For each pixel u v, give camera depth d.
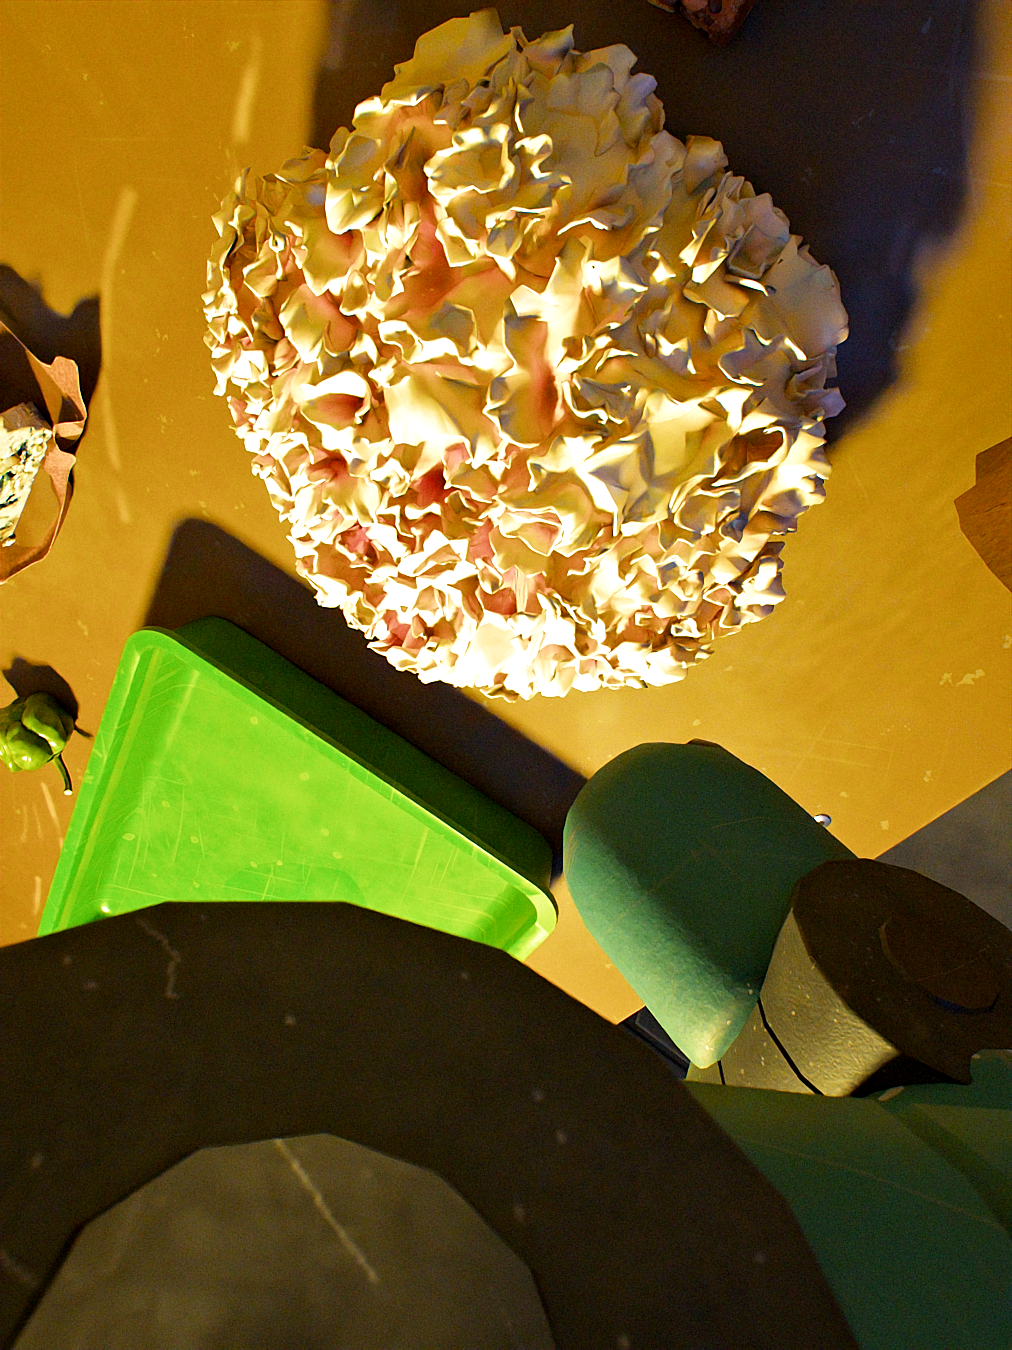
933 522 0.309
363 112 0.231
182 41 0.311
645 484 0.235
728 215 0.224
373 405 0.245
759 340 0.223
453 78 0.232
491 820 0.426
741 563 0.257
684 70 0.266
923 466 0.301
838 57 0.252
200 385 0.381
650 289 0.221
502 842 0.419
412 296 0.234
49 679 0.514
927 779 0.359
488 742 0.427
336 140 0.256
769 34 0.254
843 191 0.269
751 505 0.250
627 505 0.235
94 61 0.325
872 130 0.258
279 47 0.301
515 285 0.225
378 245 0.224
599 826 0.113
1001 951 0.097
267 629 0.438
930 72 0.246
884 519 0.314
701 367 0.230
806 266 0.229
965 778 0.353
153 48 0.315
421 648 0.286
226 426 0.387
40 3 0.321
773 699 0.364
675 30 0.262
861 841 0.384
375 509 0.250
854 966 0.088
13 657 0.515
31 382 0.401
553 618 0.261
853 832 0.383
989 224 0.260
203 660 0.399
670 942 0.103
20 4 0.323
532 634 0.269
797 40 0.253
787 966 0.092
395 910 0.507
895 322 0.282
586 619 0.270
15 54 0.333
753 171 0.274
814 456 0.248
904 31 0.243
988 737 0.341
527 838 0.430
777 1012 0.092
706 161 0.223
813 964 0.088
